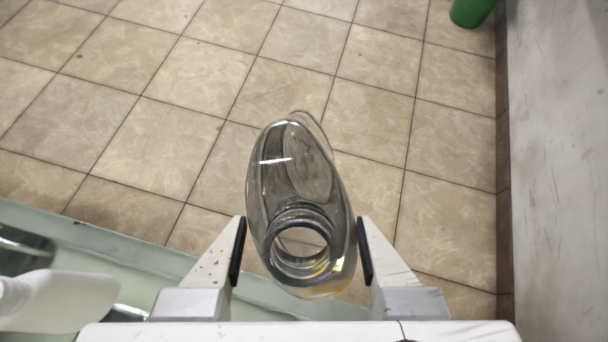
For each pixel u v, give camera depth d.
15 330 0.217
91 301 0.271
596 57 0.971
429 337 0.078
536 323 0.913
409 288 0.101
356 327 0.080
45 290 0.219
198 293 0.099
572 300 0.819
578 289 0.811
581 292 0.800
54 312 0.235
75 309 0.256
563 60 1.120
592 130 0.908
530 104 1.243
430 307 0.096
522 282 1.015
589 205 0.848
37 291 0.214
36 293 0.213
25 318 0.213
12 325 0.209
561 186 0.965
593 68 0.970
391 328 0.080
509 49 1.542
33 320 0.221
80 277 0.255
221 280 0.105
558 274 0.885
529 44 1.373
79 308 0.260
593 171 0.866
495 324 0.081
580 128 0.955
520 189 1.157
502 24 1.676
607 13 0.977
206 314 0.093
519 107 1.313
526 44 1.398
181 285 0.103
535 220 1.035
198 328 0.079
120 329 0.078
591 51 0.998
